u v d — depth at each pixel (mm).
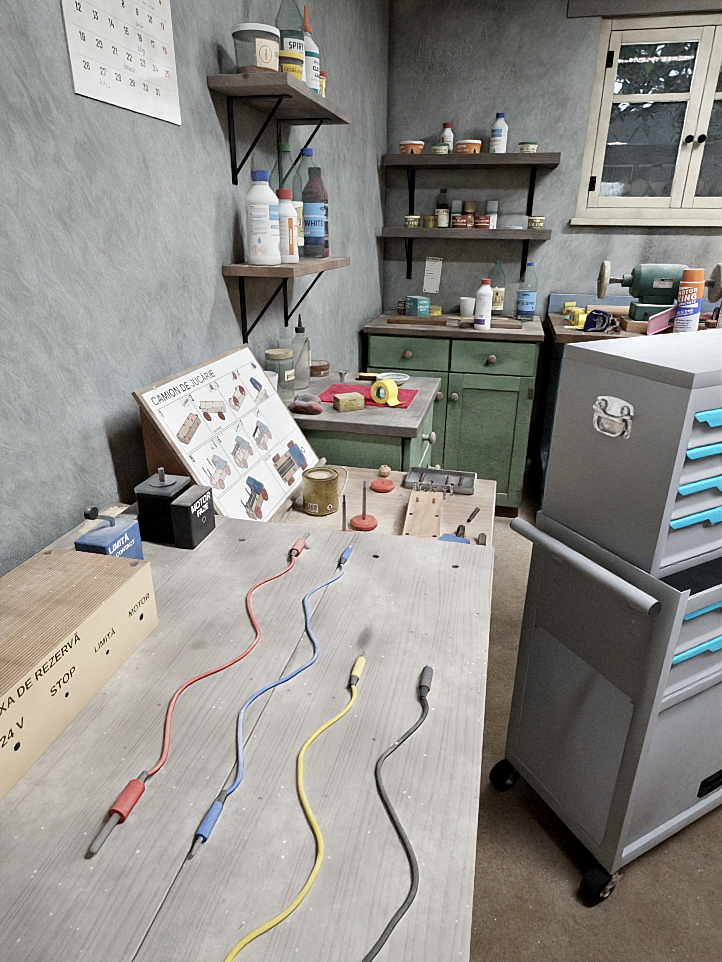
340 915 400
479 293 2502
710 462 993
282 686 598
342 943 384
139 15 974
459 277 3002
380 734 543
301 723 554
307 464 1344
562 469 1154
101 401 978
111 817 453
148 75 1012
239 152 1372
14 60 750
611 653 1111
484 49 2628
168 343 1158
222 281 1351
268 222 1308
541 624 1274
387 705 576
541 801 1457
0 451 787
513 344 2523
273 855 438
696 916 1217
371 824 461
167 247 1123
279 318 1714
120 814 456
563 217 2801
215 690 592
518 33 2580
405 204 2932
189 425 1029
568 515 1160
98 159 916
